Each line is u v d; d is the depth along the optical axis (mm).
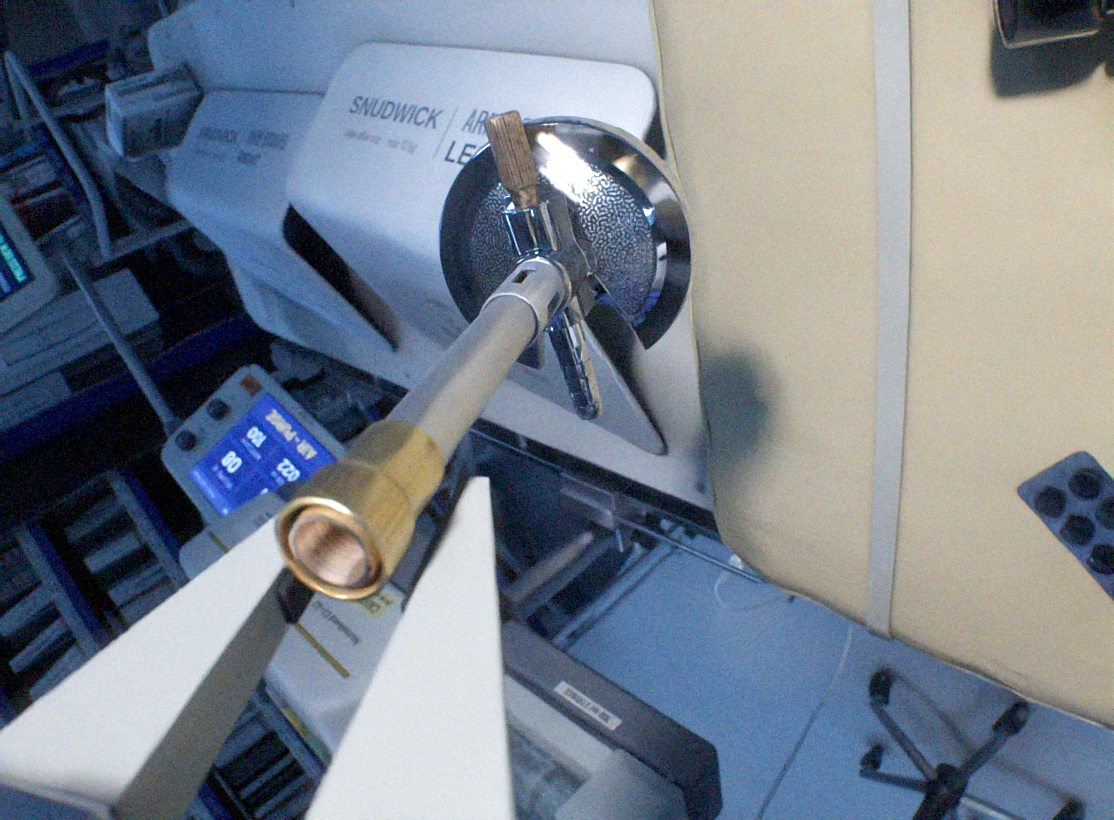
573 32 463
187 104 940
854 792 2010
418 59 568
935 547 363
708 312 401
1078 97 227
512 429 770
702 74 330
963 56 247
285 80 762
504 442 821
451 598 101
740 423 423
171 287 3308
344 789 74
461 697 85
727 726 2342
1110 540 290
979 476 326
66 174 2667
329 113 625
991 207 267
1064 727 1370
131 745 79
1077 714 346
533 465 1469
